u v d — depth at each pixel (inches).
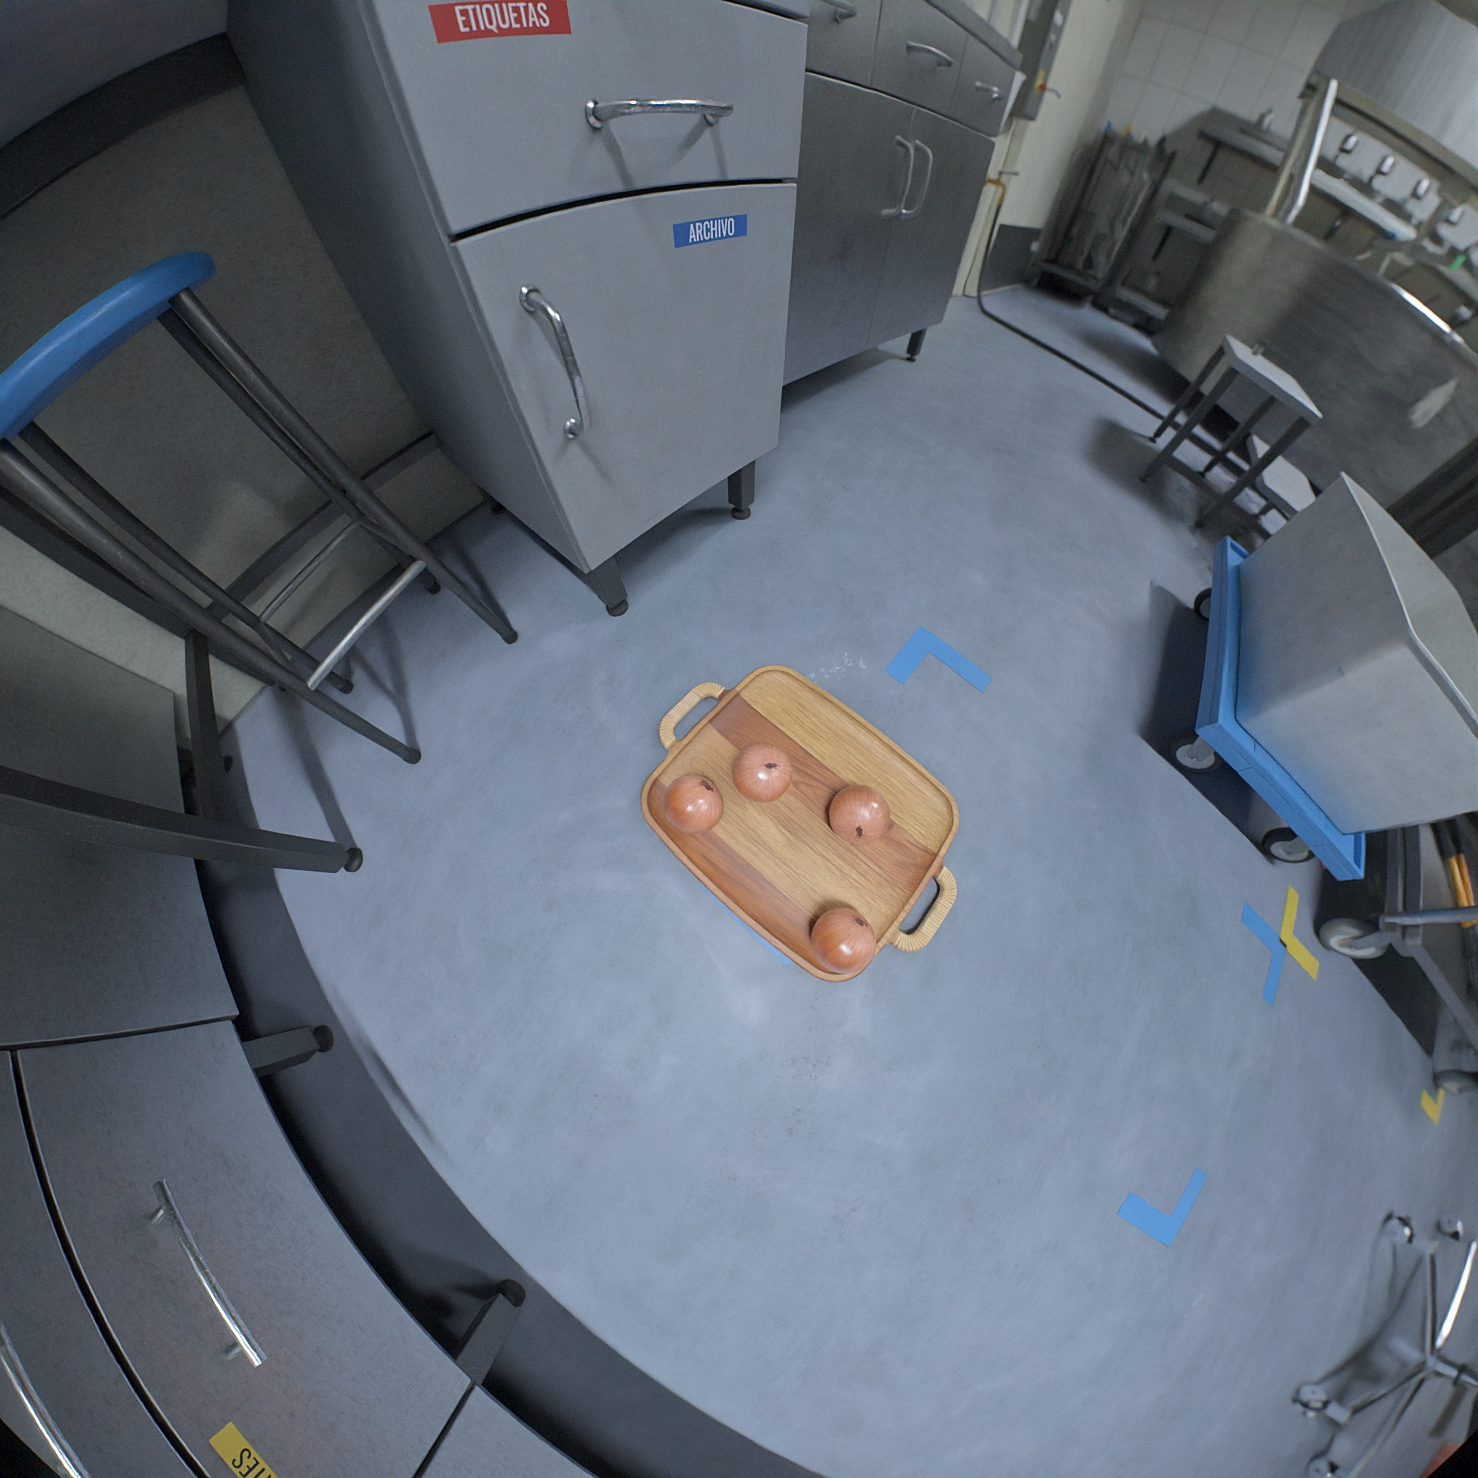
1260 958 16.39
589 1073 16.08
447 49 3.29
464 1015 16.86
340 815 21.01
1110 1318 8.25
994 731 23.69
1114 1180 12.27
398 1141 13.50
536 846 20.81
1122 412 46.03
